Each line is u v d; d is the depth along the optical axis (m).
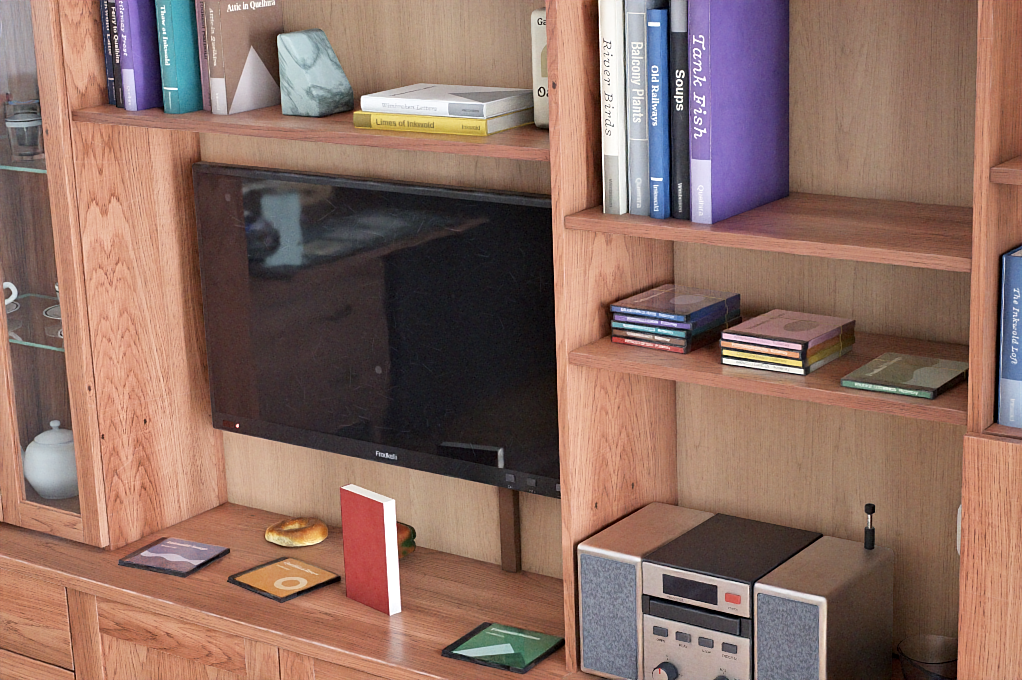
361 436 3.197
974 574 2.372
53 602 3.315
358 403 3.184
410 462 3.148
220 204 3.261
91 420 3.277
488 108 2.752
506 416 3.008
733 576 2.599
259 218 3.216
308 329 3.210
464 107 2.754
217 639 3.091
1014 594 2.347
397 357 3.111
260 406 3.318
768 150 2.646
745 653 2.607
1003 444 2.310
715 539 2.734
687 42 2.517
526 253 2.912
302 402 3.258
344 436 3.220
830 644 2.544
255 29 3.067
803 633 2.544
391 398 3.139
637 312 2.679
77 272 3.211
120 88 3.149
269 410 3.308
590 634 2.754
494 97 2.787
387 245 3.068
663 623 2.675
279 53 2.986
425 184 3.010
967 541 2.367
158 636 3.174
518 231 2.911
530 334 2.943
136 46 3.101
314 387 3.233
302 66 2.969
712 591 2.613
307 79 2.969
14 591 3.372
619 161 2.608
